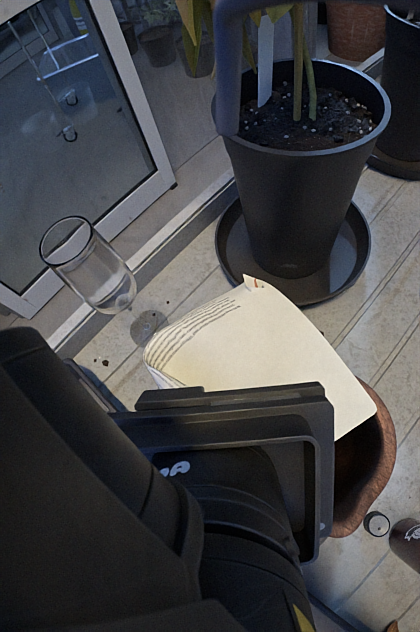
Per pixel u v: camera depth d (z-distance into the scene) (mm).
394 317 400
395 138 460
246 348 235
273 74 296
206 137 1702
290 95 292
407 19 332
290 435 108
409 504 316
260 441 108
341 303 421
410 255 429
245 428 118
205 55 1824
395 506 319
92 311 461
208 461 103
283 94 294
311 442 107
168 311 463
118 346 456
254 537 76
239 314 249
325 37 1987
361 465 238
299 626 53
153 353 245
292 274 429
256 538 76
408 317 397
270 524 82
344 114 265
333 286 428
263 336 239
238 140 244
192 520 51
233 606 53
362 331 402
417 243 433
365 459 233
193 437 115
